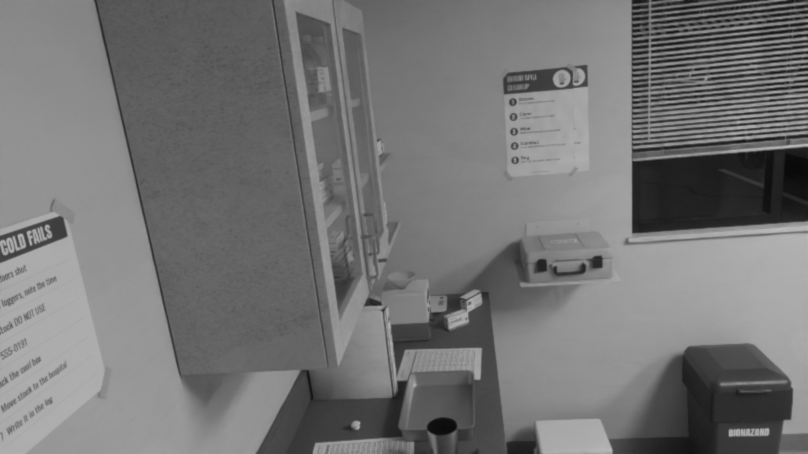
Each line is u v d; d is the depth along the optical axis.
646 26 2.260
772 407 2.214
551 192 2.447
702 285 2.490
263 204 0.991
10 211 0.728
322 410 1.769
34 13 0.795
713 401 2.233
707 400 2.278
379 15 2.324
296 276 1.021
